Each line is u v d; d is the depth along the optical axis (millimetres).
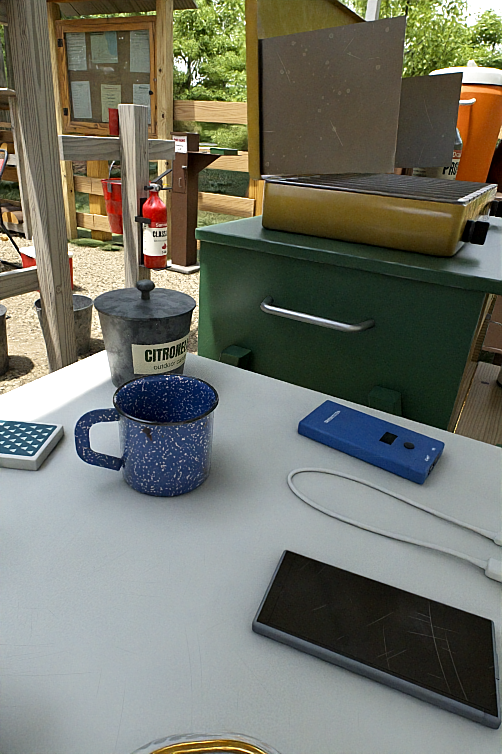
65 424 532
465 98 1910
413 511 440
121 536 391
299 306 730
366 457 500
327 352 733
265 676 297
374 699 289
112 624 322
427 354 660
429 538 411
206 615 332
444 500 457
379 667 297
